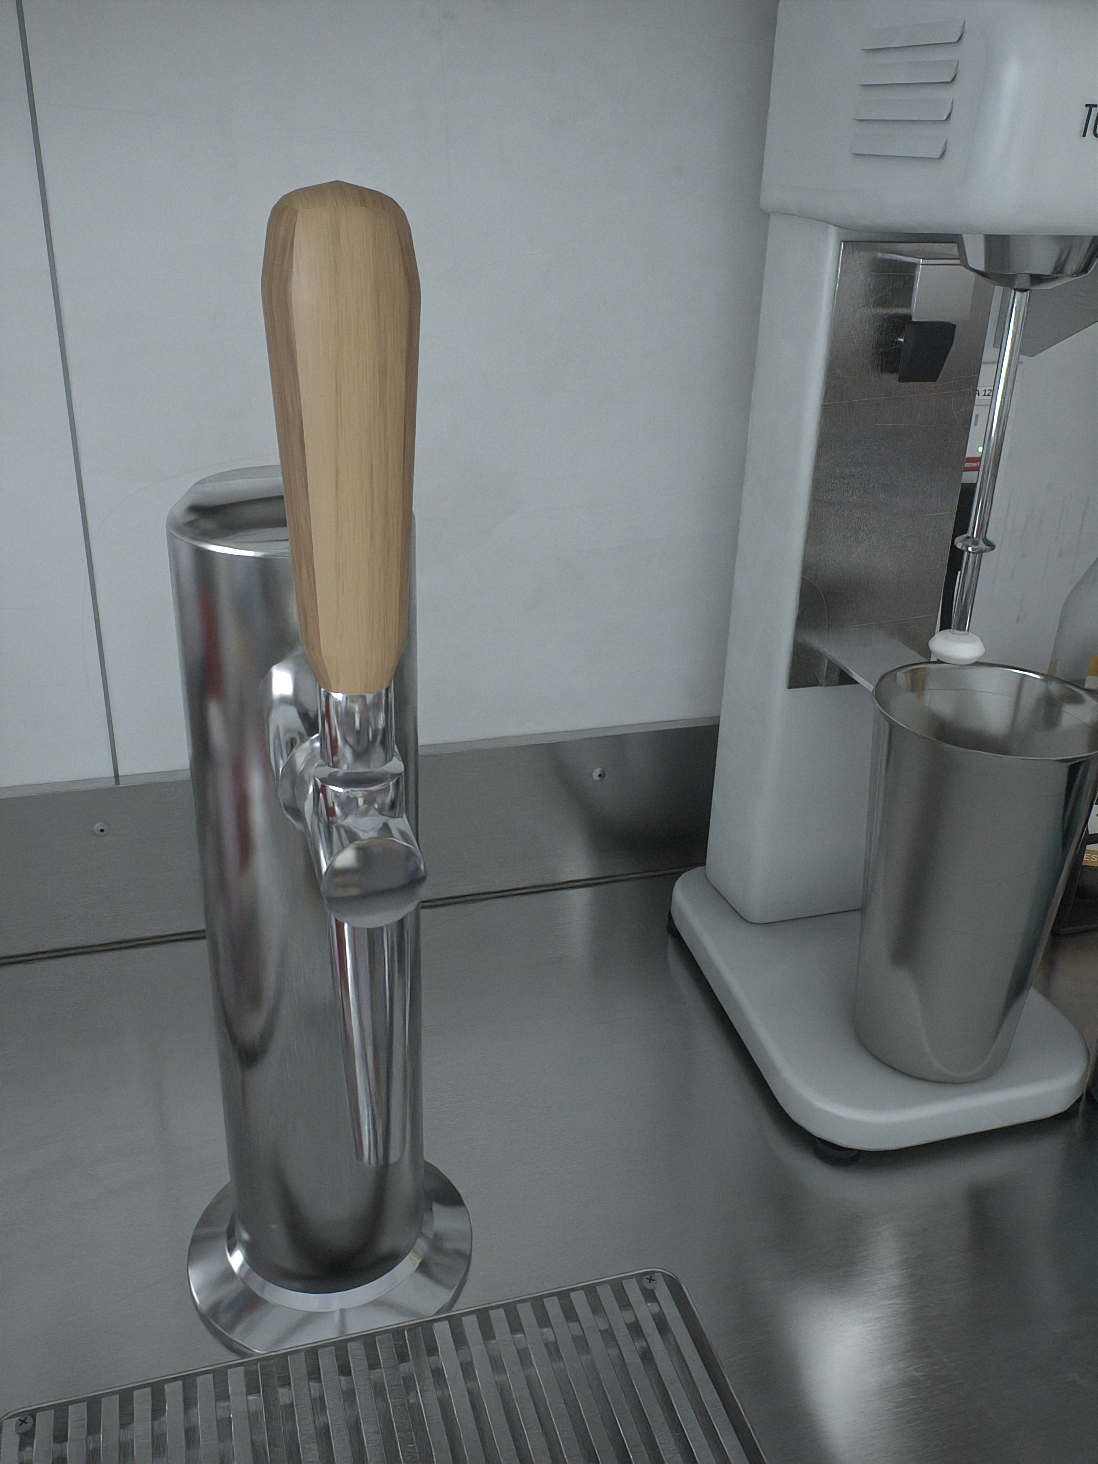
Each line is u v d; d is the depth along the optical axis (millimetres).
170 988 681
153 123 564
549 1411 440
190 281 595
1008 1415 468
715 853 728
